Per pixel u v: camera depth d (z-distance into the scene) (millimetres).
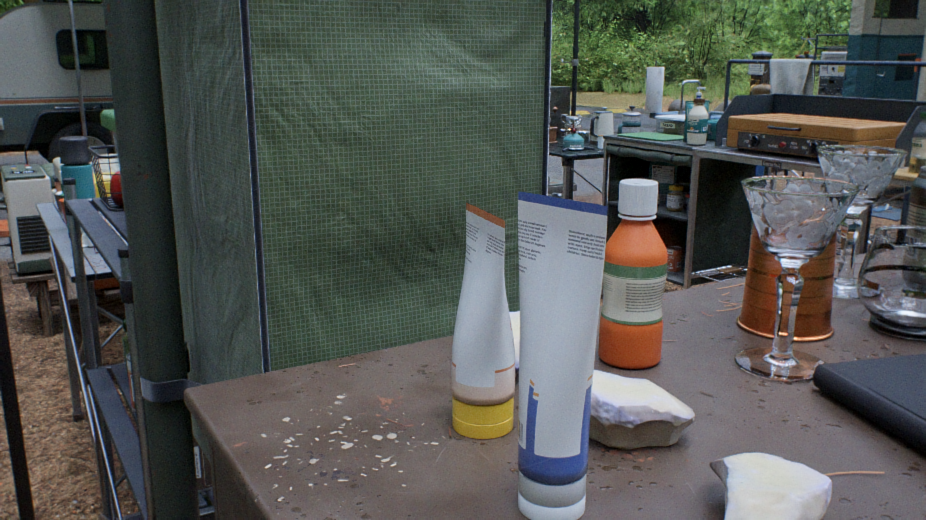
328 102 697
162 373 872
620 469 471
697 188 3528
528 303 410
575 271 389
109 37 790
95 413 1755
